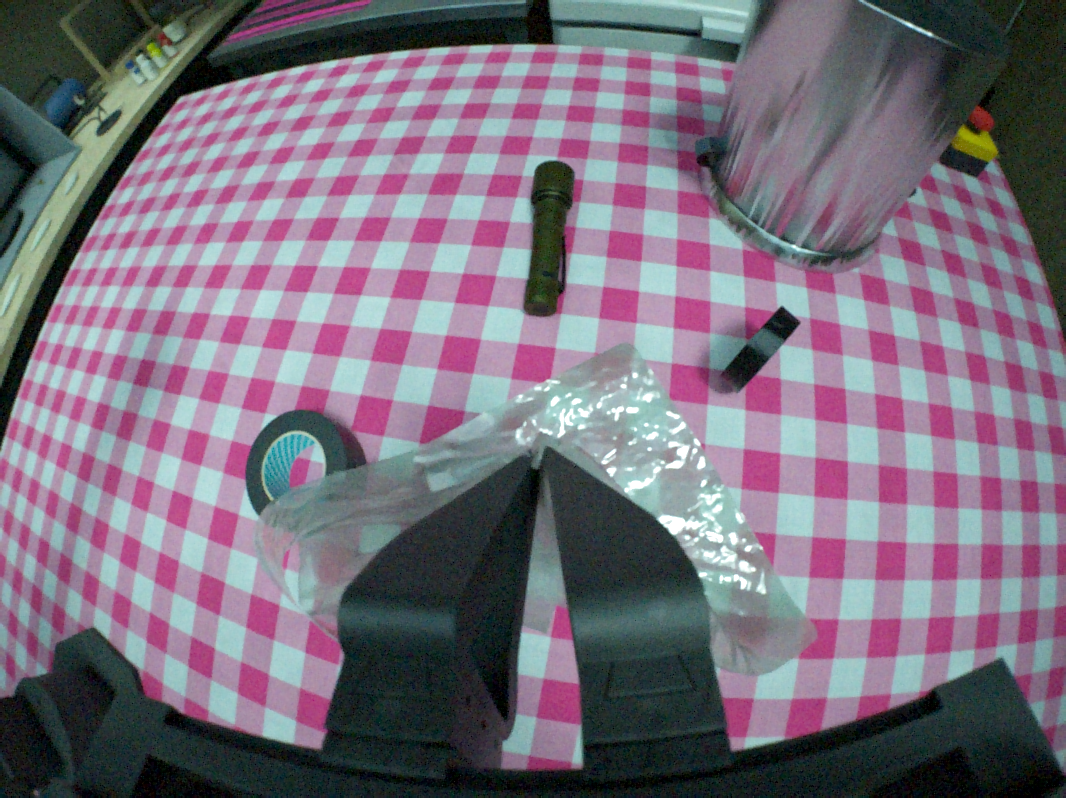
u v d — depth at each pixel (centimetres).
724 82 47.5
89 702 24.5
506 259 40.2
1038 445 29.9
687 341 36.3
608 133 45.0
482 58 52.0
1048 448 29.6
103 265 47.6
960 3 19.2
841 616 28.1
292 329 39.9
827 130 25.2
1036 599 25.3
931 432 31.8
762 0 22.7
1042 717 21.1
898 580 28.3
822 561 29.7
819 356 35.0
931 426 32.0
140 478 36.2
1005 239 37.7
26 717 19.5
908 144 22.9
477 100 48.7
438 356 37.6
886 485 30.9
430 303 39.4
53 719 20.6
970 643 25.4
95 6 76.2
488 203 42.7
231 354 39.7
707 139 37.1
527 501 11.4
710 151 37.1
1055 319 33.8
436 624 5.9
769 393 34.3
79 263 48.9
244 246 44.4
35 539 34.8
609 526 7.8
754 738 25.9
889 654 26.5
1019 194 73.3
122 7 86.2
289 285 41.7
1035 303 34.7
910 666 25.8
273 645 30.6
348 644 6.0
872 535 29.8
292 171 47.7
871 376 34.0
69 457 37.9
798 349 35.3
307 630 30.9
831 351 35.0
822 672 26.9
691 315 37.1
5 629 30.9
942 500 29.8
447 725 5.1
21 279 57.5
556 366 36.5
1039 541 27.0
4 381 54.5
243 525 34.0
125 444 37.7
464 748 5.4
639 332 36.9
